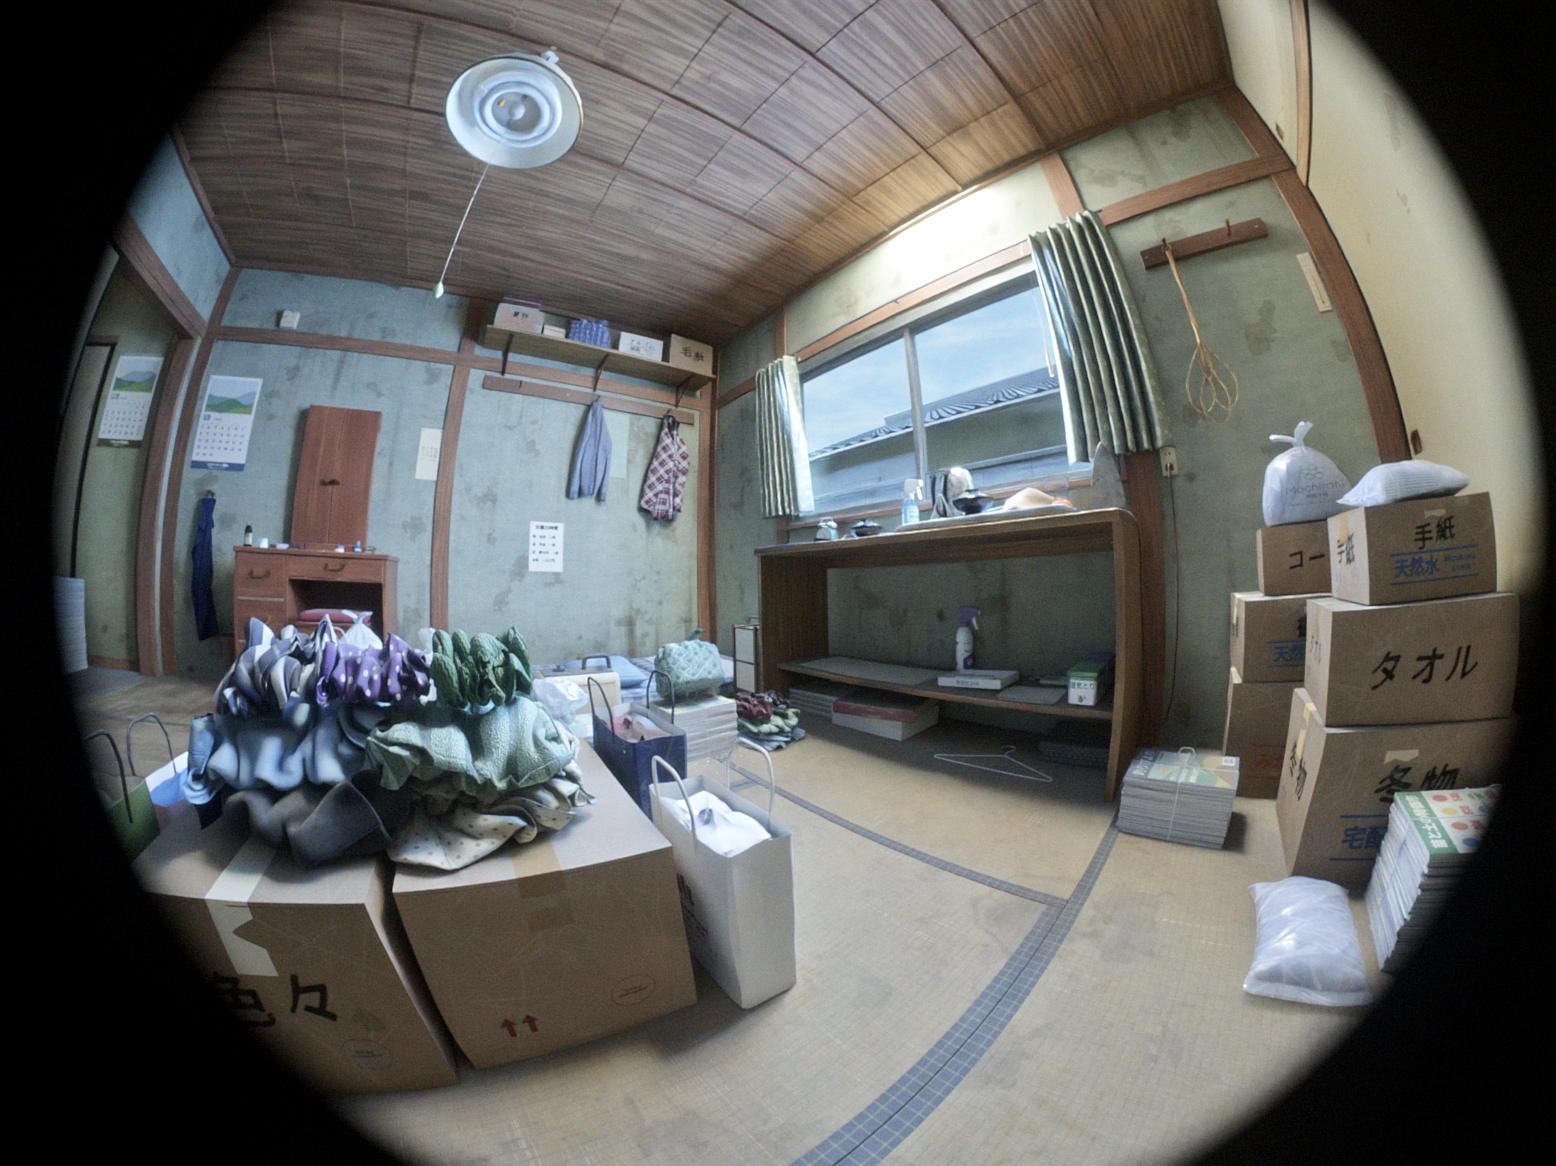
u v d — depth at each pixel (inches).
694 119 51.61
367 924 7.60
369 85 26.74
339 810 9.65
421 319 77.26
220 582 44.21
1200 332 40.23
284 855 7.85
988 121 50.08
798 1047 12.92
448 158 46.66
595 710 32.43
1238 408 37.35
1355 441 25.85
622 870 15.15
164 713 21.39
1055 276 51.54
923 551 71.37
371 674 13.89
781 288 101.53
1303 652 23.88
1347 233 20.29
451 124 30.67
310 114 25.03
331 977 5.64
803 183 67.49
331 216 46.42
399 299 73.04
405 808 12.52
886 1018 14.55
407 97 32.08
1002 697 47.26
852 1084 10.49
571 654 98.16
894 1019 14.41
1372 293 20.01
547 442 98.78
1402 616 11.86
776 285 100.21
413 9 19.42
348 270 62.47
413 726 13.58
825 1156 6.68
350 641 46.75
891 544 57.83
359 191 44.54
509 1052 9.15
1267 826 20.14
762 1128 8.12
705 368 118.05
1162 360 44.60
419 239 62.56
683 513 122.55
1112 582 49.90
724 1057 12.10
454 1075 6.75
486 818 13.90
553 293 93.37
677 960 15.57
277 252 46.61
